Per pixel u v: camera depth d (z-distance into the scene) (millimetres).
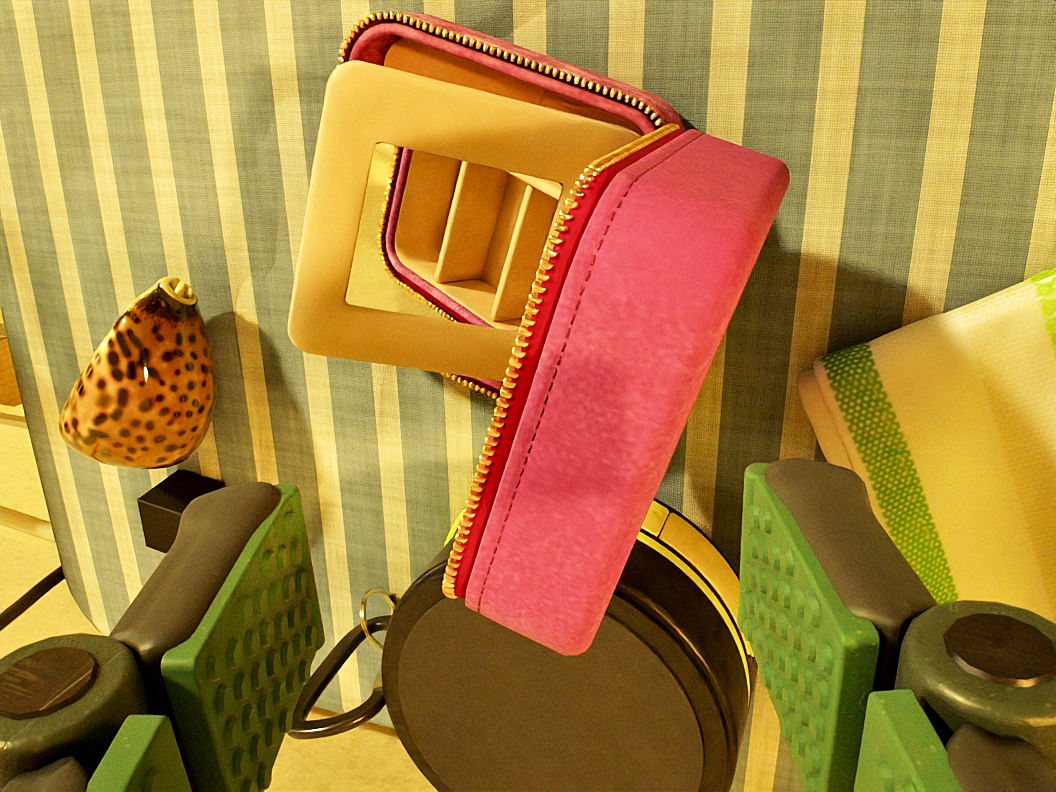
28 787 67
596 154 240
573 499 161
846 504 97
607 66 258
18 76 341
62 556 438
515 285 256
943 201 238
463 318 258
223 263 336
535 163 237
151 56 315
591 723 262
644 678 249
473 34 253
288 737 443
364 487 349
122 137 332
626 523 159
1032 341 227
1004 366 232
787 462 105
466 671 273
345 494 354
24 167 356
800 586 89
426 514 342
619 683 253
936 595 250
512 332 263
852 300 256
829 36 234
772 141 249
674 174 161
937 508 245
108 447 319
